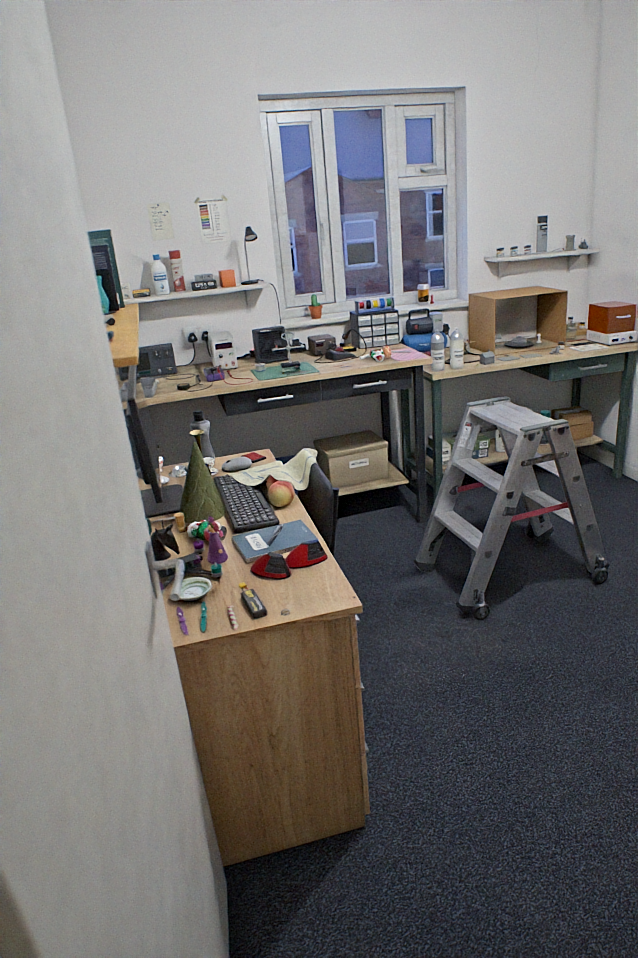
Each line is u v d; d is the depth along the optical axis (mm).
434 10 3106
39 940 467
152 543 1765
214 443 3622
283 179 3361
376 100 3311
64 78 2821
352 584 2965
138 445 1874
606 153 3486
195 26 2878
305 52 3032
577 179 3610
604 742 1983
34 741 523
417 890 1599
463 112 3351
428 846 1711
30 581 570
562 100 3426
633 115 3240
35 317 692
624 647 2390
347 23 3031
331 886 1629
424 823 1778
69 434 770
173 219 3153
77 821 596
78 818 600
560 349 3467
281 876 1666
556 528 3289
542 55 3314
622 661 2320
